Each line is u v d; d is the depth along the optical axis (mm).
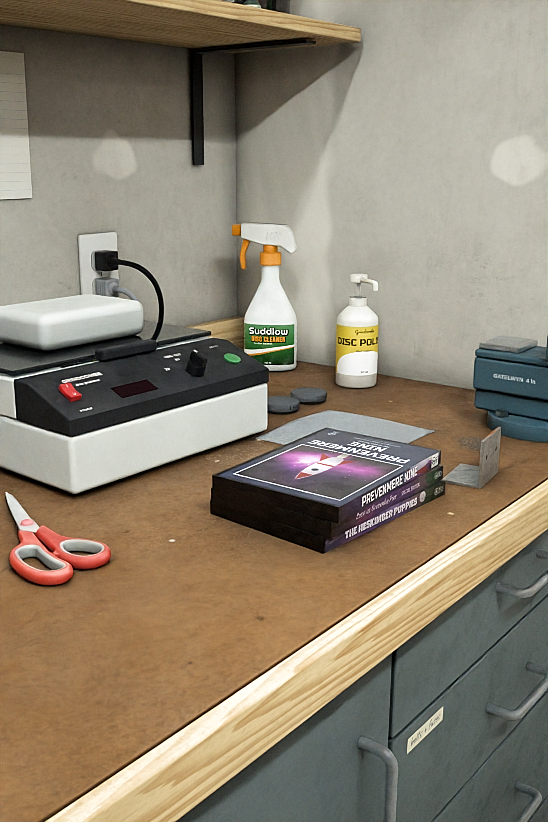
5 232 1176
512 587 956
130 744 516
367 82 1323
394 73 1294
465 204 1270
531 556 1036
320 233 1430
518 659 1061
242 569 738
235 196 1516
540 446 1054
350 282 1415
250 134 1472
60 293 1263
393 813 770
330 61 1353
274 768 676
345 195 1387
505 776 1097
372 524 816
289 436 1088
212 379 1009
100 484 903
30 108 1174
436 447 1050
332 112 1370
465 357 1320
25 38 1150
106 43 1252
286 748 685
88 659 604
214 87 1434
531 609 1076
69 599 687
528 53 1171
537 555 1049
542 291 1228
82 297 1100
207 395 999
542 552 1045
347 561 753
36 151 1192
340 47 1338
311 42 1256
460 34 1222
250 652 614
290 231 1373
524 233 1226
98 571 734
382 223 1358
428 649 856
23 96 1159
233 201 1515
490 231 1256
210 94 1430
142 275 1380
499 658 1010
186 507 869
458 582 774
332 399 1258
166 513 855
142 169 1344
